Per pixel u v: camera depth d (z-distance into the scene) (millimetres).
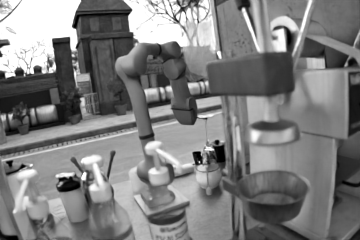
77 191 679
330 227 474
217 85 412
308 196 471
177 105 937
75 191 673
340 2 551
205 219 651
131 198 830
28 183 308
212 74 419
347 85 359
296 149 485
